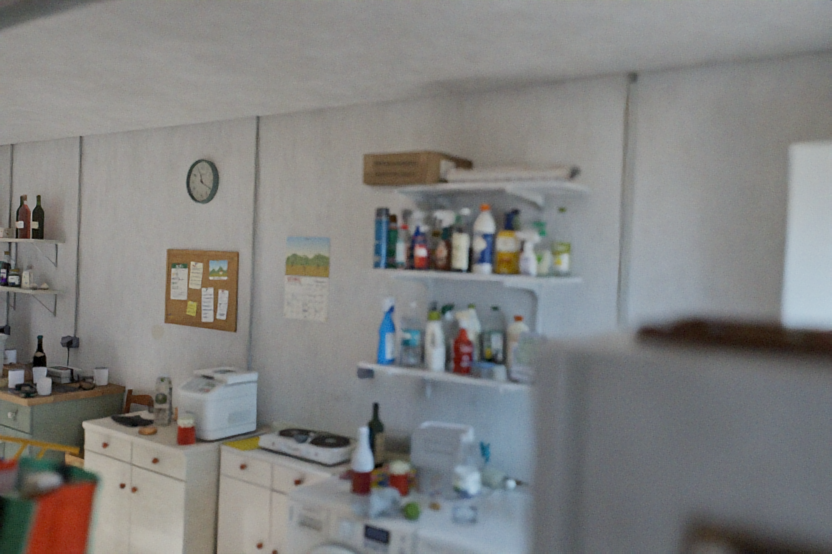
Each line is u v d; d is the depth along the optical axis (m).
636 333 1.010
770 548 0.783
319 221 3.666
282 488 3.248
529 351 2.749
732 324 1.198
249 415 3.661
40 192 5.197
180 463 3.367
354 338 3.532
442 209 3.245
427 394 3.270
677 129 2.661
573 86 2.893
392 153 2.952
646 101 2.727
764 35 2.255
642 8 2.060
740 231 2.538
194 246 4.222
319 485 2.935
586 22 2.198
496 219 3.089
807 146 2.100
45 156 5.160
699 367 0.836
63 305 5.019
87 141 4.858
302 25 2.333
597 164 2.835
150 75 3.092
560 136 2.924
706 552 0.820
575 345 0.926
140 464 3.542
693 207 2.628
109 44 2.640
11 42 2.664
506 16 2.172
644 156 2.730
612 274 2.799
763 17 2.095
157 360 4.417
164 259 4.381
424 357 3.020
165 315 4.348
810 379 0.771
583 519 0.915
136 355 4.538
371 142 3.477
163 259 4.387
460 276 2.838
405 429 3.356
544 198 2.949
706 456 0.831
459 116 3.196
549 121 2.951
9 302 5.444
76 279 4.898
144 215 4.496
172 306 4.320
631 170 2.742
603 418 0.901
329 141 3.629
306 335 3.714
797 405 0.778
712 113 2.592
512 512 2.706
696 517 0.837
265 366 3.883
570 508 0.931
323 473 3.103
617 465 0.890
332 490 2.879
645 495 0.871
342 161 3.580
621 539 0.887
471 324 2.877
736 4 2.001
